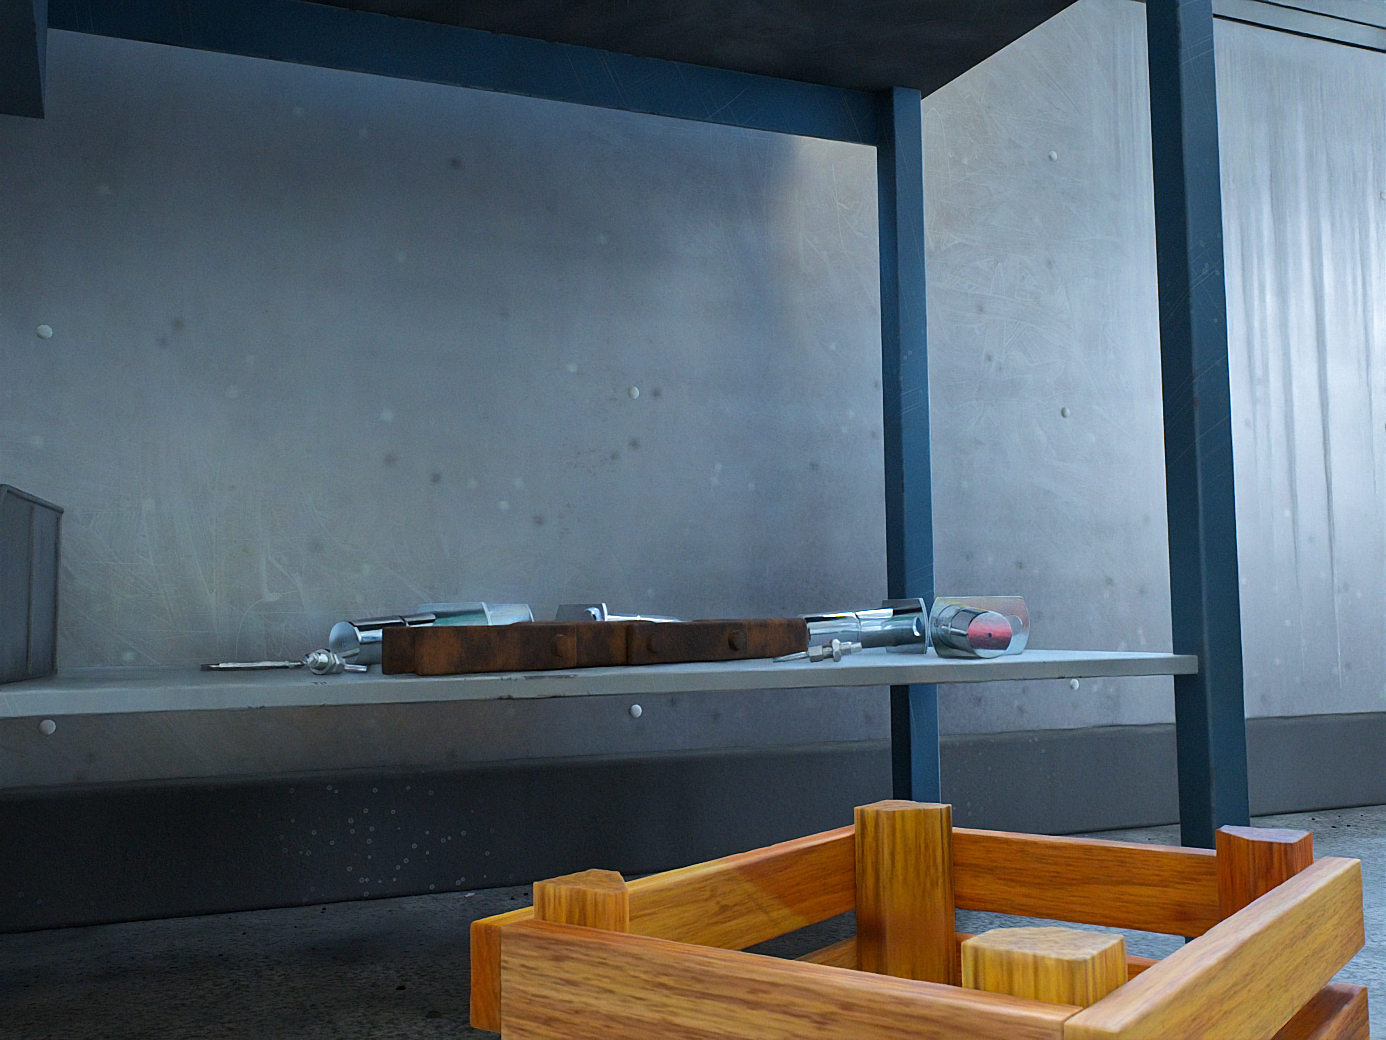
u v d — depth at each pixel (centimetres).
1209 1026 55.4
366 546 149.6
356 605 148.7
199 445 143.6
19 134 139.0
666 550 163.7
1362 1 219.6
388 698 86.0
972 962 53.1
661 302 166.0
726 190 170.8
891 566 155.8
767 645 119.3
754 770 160.4
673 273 167.0
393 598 150.3
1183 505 114.2
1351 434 210.5
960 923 127.8
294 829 139.4
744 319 170.3
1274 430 204.3
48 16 125.2
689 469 165.7
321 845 140.3
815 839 88.8
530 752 155.1
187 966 115.8
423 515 152.4
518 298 158.8
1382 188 217.6
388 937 125.4
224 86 147.5
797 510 171.2
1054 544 186.5
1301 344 207.9
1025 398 186.5
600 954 61.2
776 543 169.6
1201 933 82.4
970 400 182.9
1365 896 137.3
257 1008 102.8
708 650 111.6
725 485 167.5
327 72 152.0
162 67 145.1
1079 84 194.7
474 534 154.5
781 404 171.4
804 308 173.9
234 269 146.4
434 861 144.8
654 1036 59.2
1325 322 210.2
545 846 149.7
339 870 140.8
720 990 57.3
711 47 146.9
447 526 153.4
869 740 172.5
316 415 148.6
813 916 87.0
